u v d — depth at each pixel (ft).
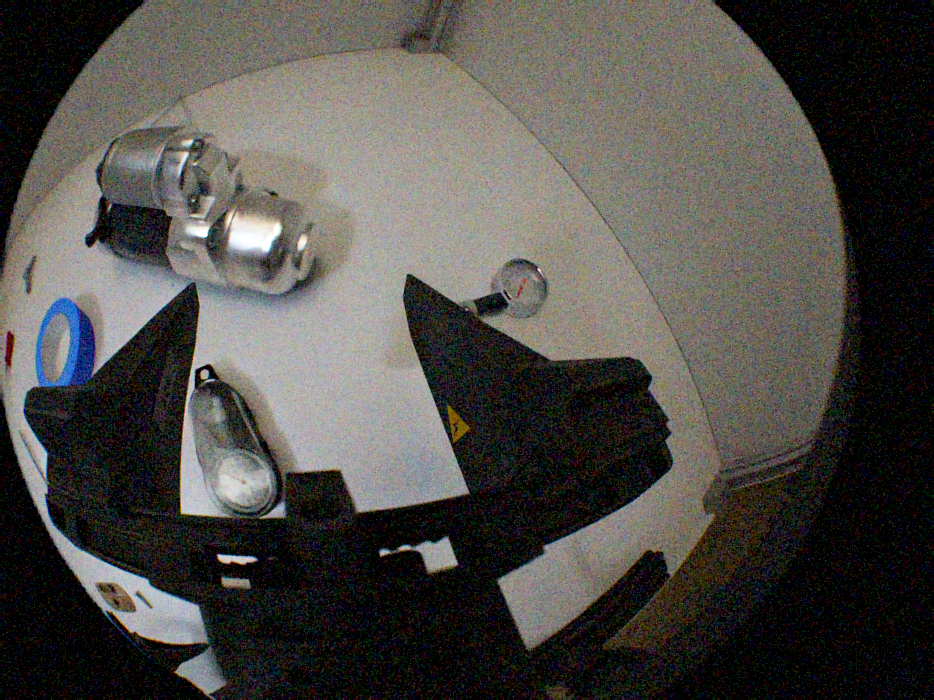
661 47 0.761
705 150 0.890
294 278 0.932
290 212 0.832
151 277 0.947
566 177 1.599
